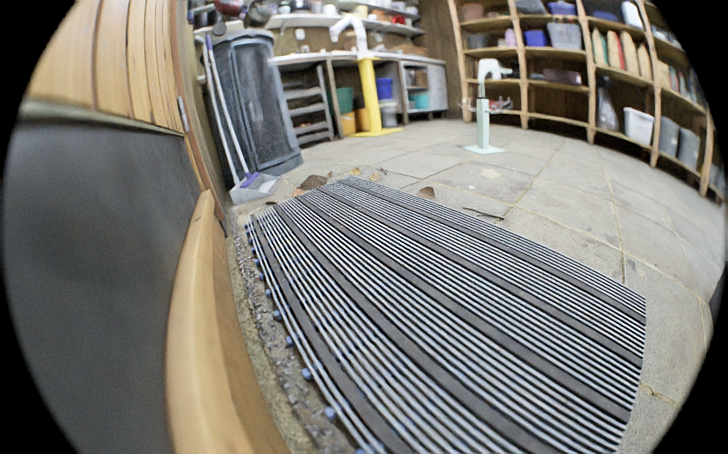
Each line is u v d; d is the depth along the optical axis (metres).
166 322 0.114
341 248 0.492
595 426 0.071
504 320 0.246
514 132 1.669
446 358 0.222
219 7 0.397
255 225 0.618
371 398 0.192
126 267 0.089
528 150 1.050
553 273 0.277
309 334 0.278
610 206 0.421
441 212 0.516
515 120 2.246
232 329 0.264
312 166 1.266
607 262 0.267
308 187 0.890
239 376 0.185
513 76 1.787
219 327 0.218
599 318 0.178
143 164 0.159
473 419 0.146
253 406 0.162
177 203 0.262
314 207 0.656
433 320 0.271
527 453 0.092
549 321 0.215
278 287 0.384
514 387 0.160
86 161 0.055
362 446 0.144
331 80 1.858
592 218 0.399
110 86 0.070
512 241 0.374
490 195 0.604
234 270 0.491
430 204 0.565
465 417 0.155
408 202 0.592
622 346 0.119
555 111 1.723
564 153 0.978
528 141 1.290
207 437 0.054
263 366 0.266
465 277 0.327
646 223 0.290
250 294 0.395
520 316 0.240
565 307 0.219
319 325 0.291
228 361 0.183
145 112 0.164
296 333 0.291
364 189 0.719
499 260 0.343
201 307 0.157
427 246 0.411
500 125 2.158
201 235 0.271
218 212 0.600
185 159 0.404
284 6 1.413
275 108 1.111
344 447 0.157
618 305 0.169
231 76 0.876
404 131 2.090
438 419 0.171
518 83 1.770
